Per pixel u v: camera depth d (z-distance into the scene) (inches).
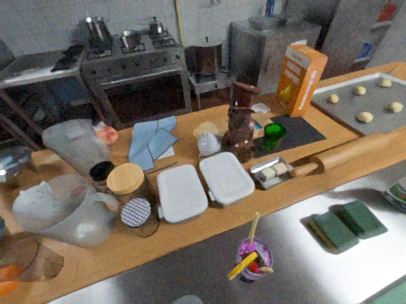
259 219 20.69
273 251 18.33
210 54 78.36
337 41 83.37
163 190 19.45
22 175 24.01
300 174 22.78
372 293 15.62
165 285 16.88
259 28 77.58
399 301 14.74
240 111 20.66
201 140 25.37
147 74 66.18
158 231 20.41
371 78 42.19
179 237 19.82
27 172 24.65
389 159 25.56
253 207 21.74
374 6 77.20
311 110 34.85
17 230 21.47
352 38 85.13
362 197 21.82
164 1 77.93
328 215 19.32
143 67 64.57
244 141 23.01
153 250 19.05
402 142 27.67
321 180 23.81
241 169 20.82
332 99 35.32
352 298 15.47
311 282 16.40
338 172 24.53
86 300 16.44
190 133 32.15
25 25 68.87
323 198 22.02
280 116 33.88
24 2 64.86
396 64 46.73
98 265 18.37
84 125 76.49
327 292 15.84
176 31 87.26
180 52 65.30
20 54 74.04
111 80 63.45
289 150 27.89
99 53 61.56
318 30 76.28
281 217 20.70
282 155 27.26
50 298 16.70
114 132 30.00
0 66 63.14
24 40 71.60
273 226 20.05
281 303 15.51
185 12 83.21
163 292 16.52
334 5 73.20
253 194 22.96
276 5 94.53
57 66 58.47
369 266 16.98
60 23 71.73
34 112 80.44
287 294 15.91
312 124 31.91
